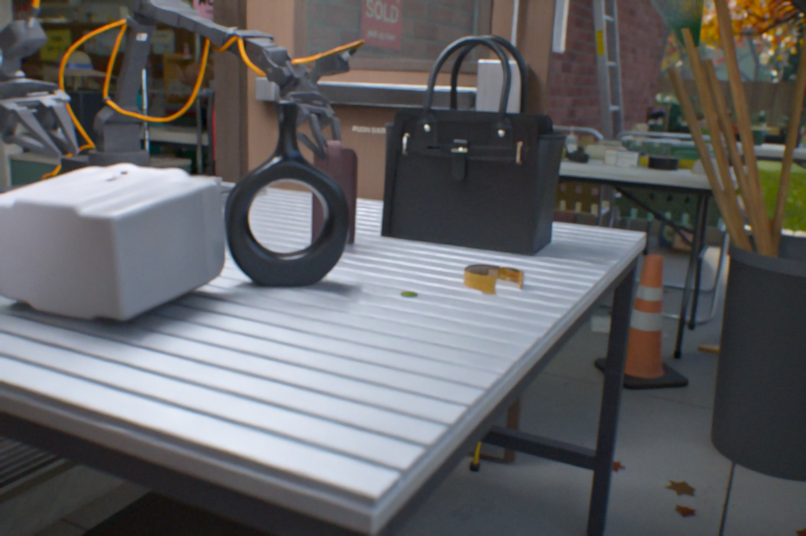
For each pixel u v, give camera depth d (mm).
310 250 1080
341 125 2062
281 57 1336
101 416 667
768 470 2101
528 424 2365
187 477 641
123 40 7776
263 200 1821
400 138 1399
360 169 2070
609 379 1663
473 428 726
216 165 2316
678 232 3069
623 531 1813
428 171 1391
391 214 1435
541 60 1837
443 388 744
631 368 2756
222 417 665
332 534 581
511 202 1336
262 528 614
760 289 2027
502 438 1812
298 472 577
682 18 1902
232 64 2195
